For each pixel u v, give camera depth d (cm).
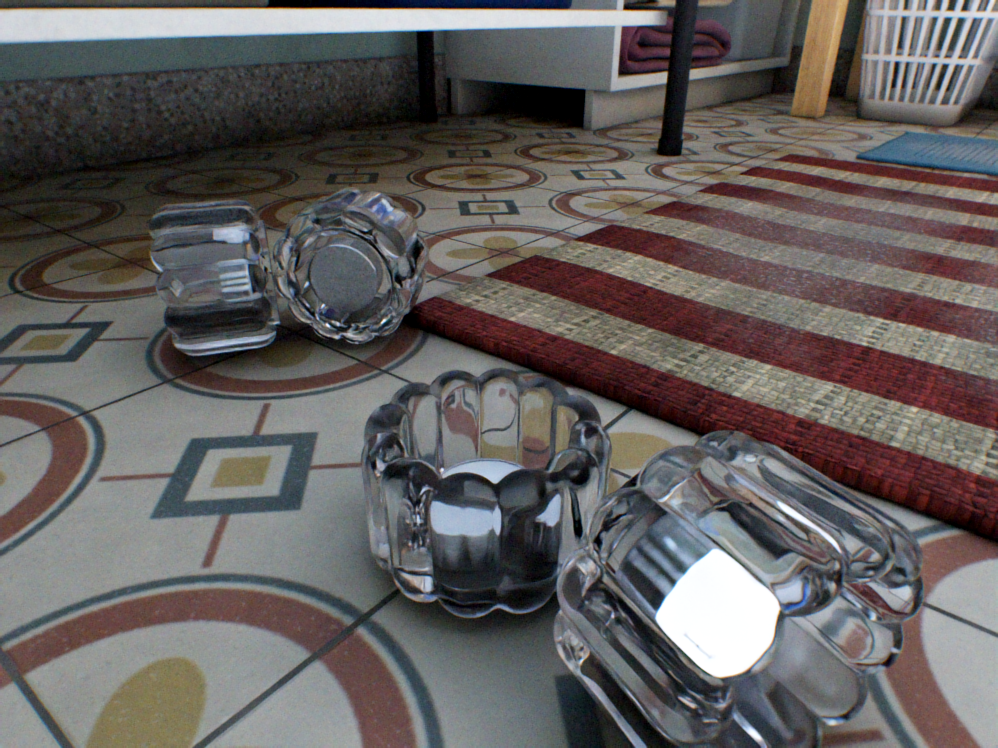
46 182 75.5
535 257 51.0
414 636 21.4
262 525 25.9
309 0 63.9
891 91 141.1
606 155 91.3
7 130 75.4
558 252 52.1
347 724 18.7
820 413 31.6
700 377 34.6
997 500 26.0
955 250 54.8
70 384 35.3
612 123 113.6
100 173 79.7
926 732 18.6
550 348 37.4
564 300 43.7
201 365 37.3
